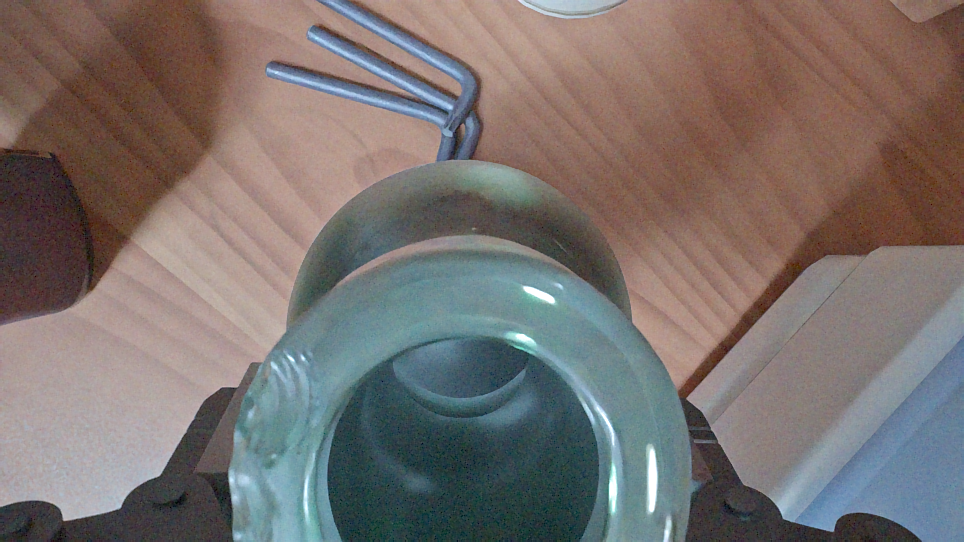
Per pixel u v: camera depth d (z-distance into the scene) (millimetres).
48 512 102
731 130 246
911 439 160
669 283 246
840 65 248
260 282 239
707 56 245
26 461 236
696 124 246
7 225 184
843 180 249
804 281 227
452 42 241
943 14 249
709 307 247
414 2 240
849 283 203
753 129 247
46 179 217
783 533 112
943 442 209
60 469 237
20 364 235
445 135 229
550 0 225
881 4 248
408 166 241
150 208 237
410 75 240
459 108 230
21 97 234
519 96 242
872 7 248
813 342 195
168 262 237
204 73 237
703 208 246
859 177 249
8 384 235
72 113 235
